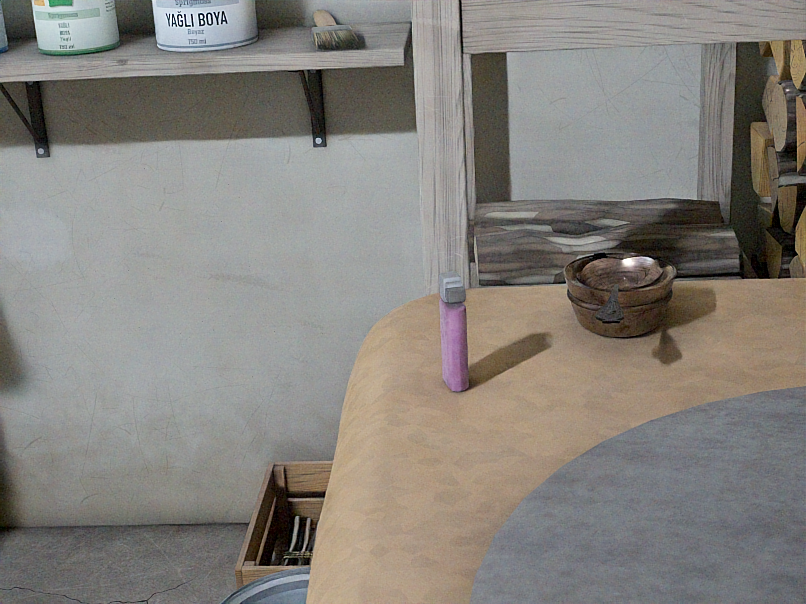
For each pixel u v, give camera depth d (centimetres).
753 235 186.3
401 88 181.7
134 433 203.6
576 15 106.5
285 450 203.1
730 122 170.6
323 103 182.4
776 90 158.6
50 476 207.2
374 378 88.3
